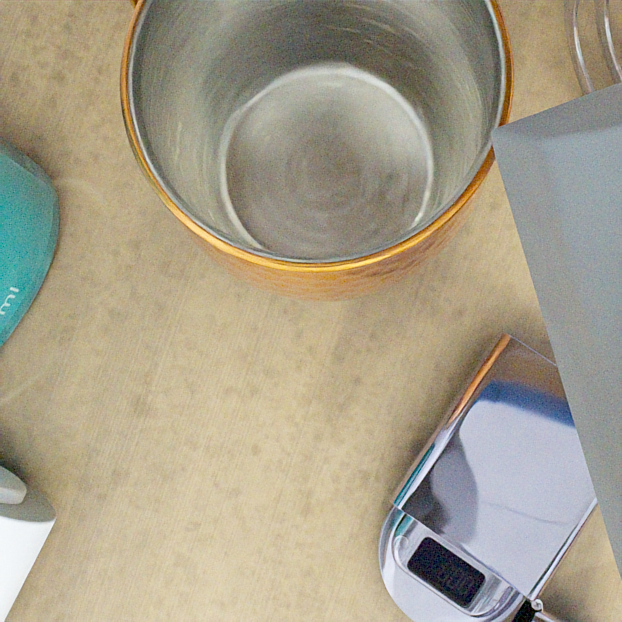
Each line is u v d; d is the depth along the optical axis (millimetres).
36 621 287
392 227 292
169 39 241
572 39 283
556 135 55
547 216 63
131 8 305
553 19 298
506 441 265
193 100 276
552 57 296
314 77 298
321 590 283
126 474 290
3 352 296
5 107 304
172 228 297
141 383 293
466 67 258
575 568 280
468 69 257
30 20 307
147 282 296
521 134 64
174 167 268
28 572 266
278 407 290
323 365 290
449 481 265
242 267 226
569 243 58
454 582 269
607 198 52
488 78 238
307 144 296
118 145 301
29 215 265
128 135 209
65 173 301
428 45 271
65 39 306
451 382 287
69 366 294
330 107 297
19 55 306
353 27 282
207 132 288
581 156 52
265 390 290
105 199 299
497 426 266
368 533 284
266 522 286
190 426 290
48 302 297
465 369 288
